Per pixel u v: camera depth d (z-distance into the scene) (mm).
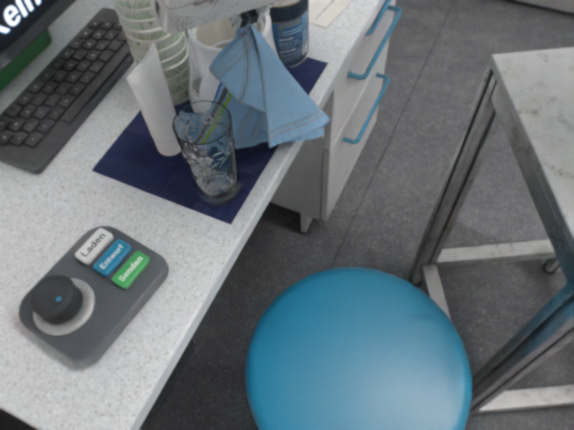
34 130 738
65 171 709
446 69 1858
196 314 590
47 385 552
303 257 1474
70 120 741
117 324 563
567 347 1302
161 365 558
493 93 790
